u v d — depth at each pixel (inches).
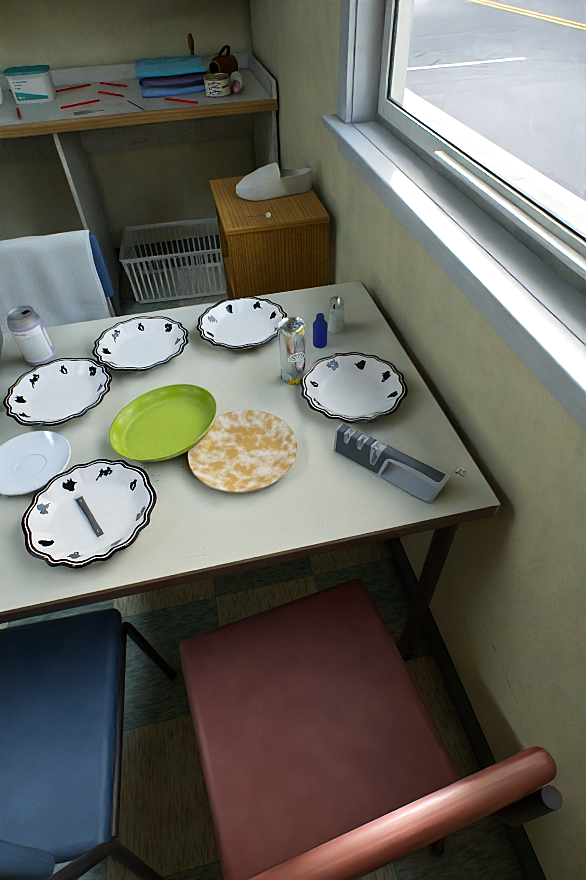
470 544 41.12
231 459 35.57
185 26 89.93
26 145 95.94
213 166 107.13
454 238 32.38
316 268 64.77
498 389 32.79
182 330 45.31
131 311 103.58
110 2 85.56
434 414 38.35
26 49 87.45
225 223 59.80
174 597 60.03
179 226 108.68
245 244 60.45
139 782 47.37
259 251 61.46
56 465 35.65
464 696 48.24
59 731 33.83
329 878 17.87
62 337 47.14
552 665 32.46
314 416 38.67
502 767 19.98
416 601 44.76
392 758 32.09
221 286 105.34
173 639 56.57
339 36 47.39
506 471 33.66
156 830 44.84
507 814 23.77
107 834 30.31
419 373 41.84
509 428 32.36
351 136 47.26
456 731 49.34
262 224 59.25
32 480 34.88
